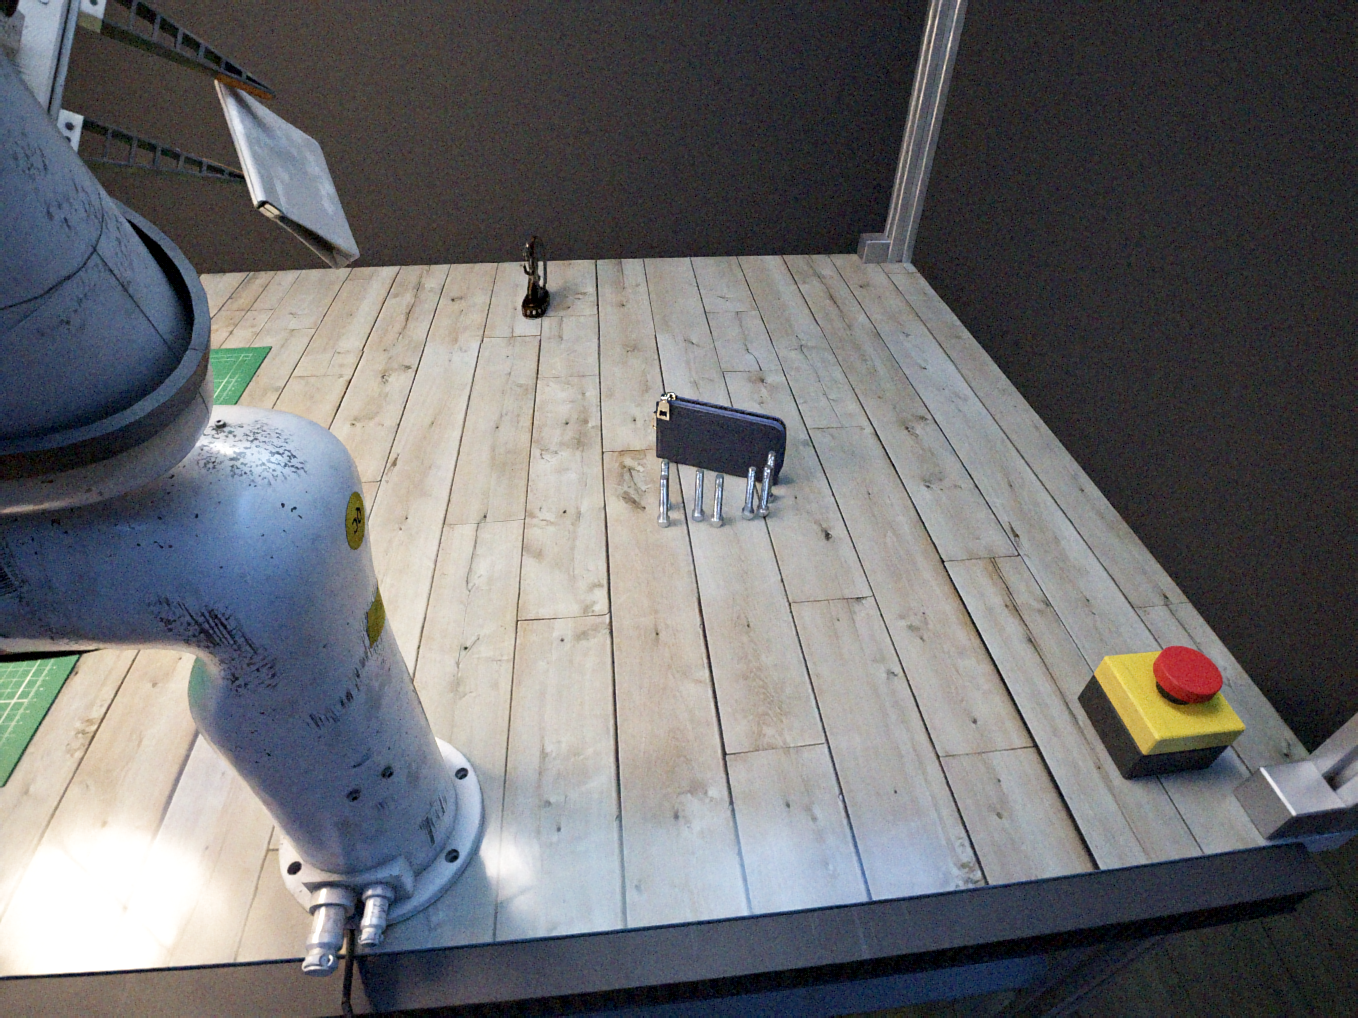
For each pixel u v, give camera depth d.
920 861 0.451
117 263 0.172
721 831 0.464
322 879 0.393
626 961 0.408
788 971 0.413
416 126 0.984
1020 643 0.583
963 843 0.460
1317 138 0.475
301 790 0.334
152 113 0.933
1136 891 0.440
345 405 0.820
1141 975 1.032
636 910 0.427
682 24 0.938
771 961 0.410
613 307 1.015
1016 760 0.505
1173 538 0.635
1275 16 0.497
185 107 0.933
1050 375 0.805
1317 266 0.484
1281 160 0.504
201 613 0.248
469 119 0.986
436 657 0.562
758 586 0.625
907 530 0.682
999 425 0.817
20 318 0.150
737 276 1.102
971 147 0.942
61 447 0.167
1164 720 0.469
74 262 0.158
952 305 1.026
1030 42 0.795
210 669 0.283
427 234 1.083
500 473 0.734
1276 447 0.526
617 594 0.615
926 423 0.816
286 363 0.888
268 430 0.261
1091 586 0.632
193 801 0.468
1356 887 1.123
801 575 0.636
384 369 0.880
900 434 0.799
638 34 0.941
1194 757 0.484
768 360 0.913
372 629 0.322
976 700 0.542
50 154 0.151
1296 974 1.029
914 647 0.579
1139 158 0.645
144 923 0.411
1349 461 0.470
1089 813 0.476
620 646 0.574
